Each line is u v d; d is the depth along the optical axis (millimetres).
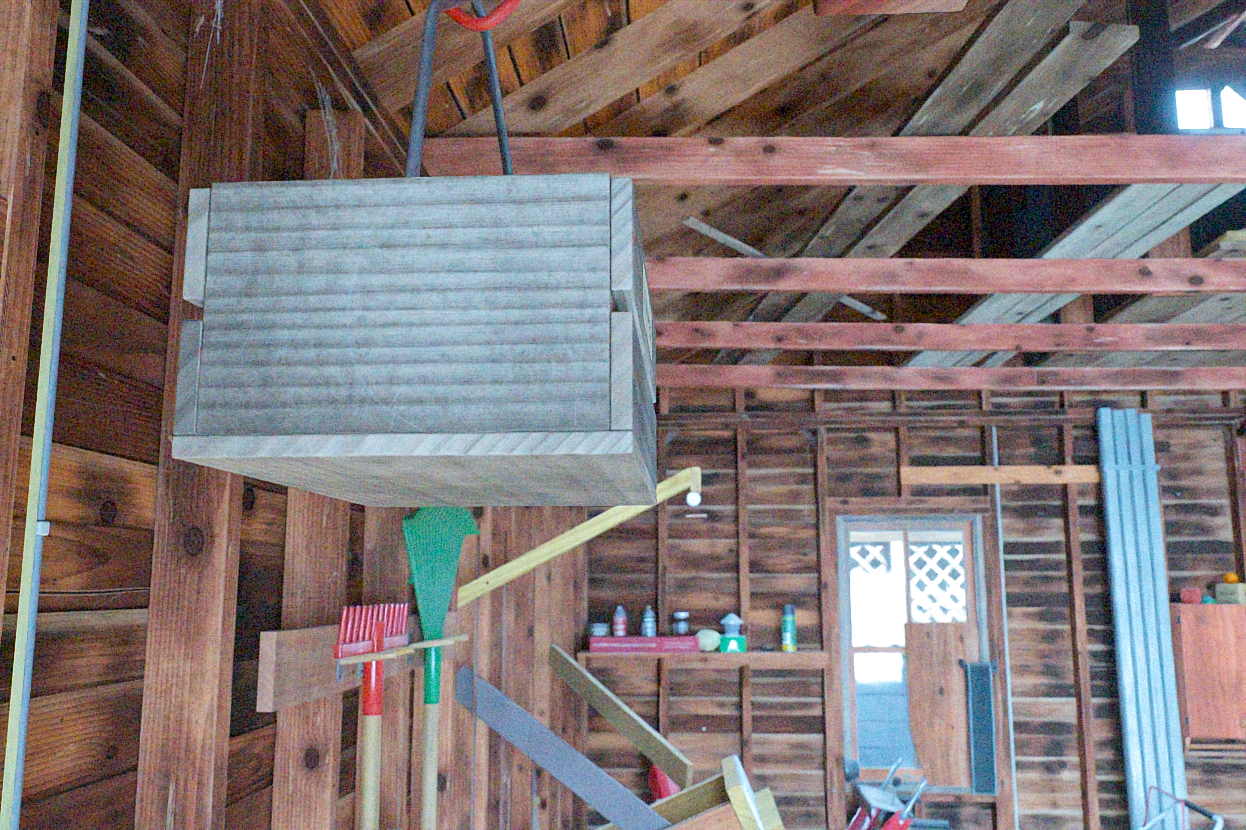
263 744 1579
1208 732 4777
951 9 746
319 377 544
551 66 2378
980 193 5566
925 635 5163
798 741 5194
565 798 4696
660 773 4846
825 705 5124
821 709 5212
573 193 551
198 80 1347
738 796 2546
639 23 2392
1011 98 2039
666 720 5160
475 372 539
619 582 5377
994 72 1992
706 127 3183
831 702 5123
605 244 545
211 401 546
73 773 1101
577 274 544
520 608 3631
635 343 558
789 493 5388
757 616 5303
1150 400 5245
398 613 1762
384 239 554
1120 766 5076
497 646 3216
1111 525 5047
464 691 2671
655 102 2785
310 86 1689
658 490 2678
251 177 1333
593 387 534
